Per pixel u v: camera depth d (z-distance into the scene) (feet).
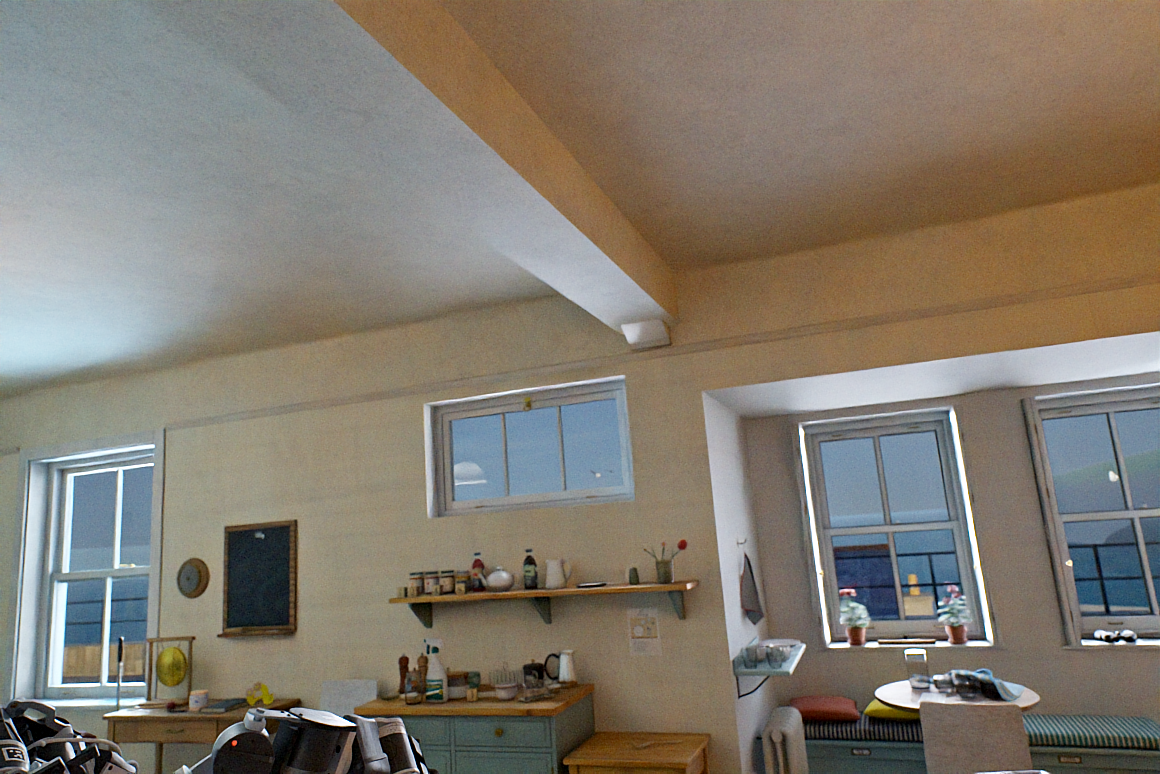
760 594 14.669
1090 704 13.107
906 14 6.347
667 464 12.017
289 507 14.412
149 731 13.272
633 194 9.320
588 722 11.519
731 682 11.220
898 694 11.614
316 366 14.673
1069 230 10.553
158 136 7.329
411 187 6.893
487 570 12.823
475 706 10.853
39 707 3.139
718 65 6.832
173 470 15.528
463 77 5.993
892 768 12.683
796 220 10.533
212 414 15.391
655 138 8.020
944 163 9.143
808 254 11.704
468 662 12.702
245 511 14.754
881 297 11.268
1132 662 12.992
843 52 6.790
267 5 4.506
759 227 10.682
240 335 14.038
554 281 9.739
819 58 6.849
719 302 12.103
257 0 4.461
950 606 14.183
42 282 10.806
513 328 13.315
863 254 11.446
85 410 16.626
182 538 15.191
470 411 13.771
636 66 6.753
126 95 6.666
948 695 11.359
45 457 16.757
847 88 7.366
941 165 9.190
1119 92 7.865
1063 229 10.580
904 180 9.525
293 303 12.457
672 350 12.194
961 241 11.004
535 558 12.557
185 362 15.648
